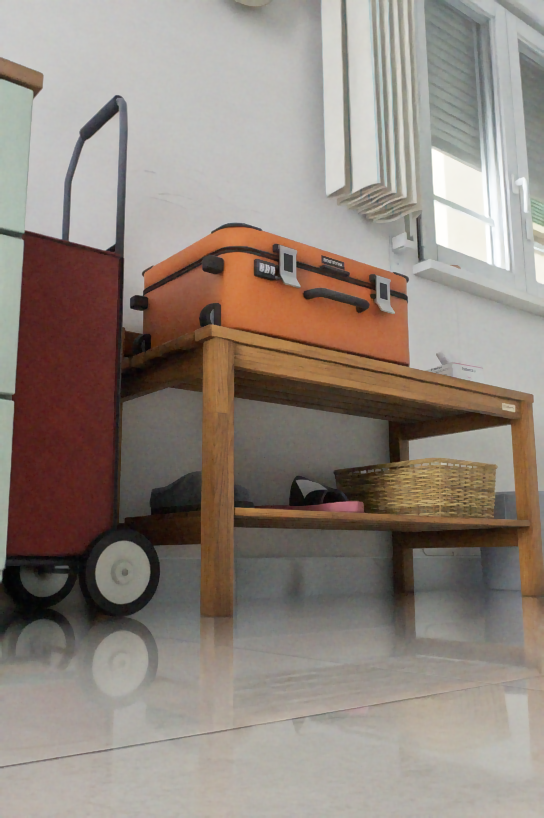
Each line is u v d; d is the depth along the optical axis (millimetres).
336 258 1553
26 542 1165
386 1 2188
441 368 1975
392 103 2129
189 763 345
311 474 2014
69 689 544
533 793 297
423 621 1116
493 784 309
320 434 2055
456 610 1345
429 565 2230
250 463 1896
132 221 1788
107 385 1290
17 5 1686
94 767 338
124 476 1678
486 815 272
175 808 282
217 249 1424
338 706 477
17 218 1016
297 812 277
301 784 312
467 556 2345
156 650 778
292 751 366
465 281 2457
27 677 600
